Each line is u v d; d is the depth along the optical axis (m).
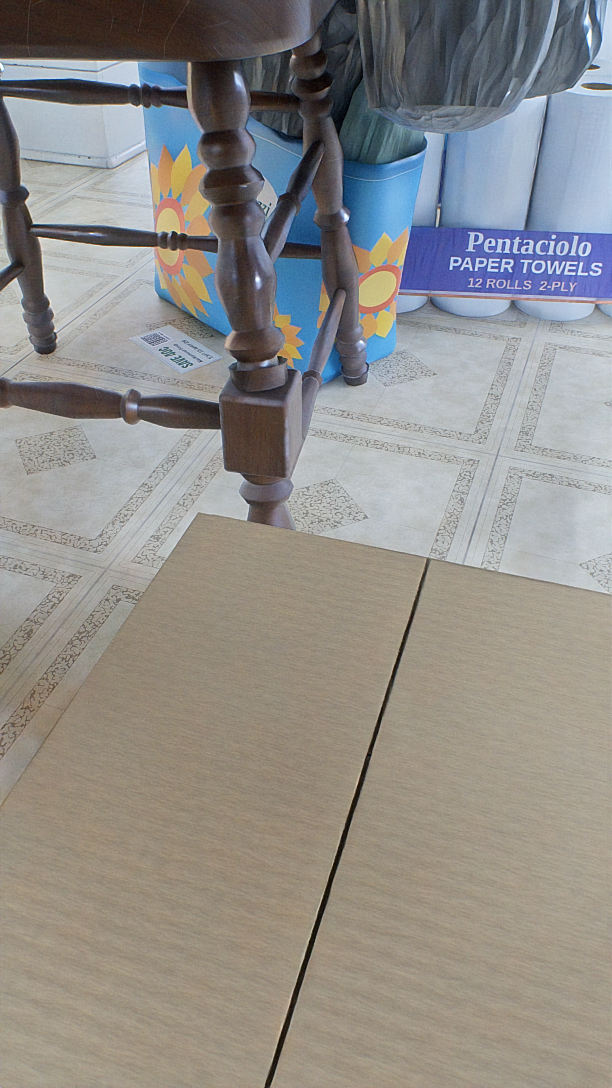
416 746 0.350
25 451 0.892
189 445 0.902
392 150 0.815
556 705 0.366
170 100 0.769
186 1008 0.271
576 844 0.315
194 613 0.410
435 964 0.282
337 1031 0.266
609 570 0.749
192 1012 0.270
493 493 0.837
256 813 0.326
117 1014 0.270
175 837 0.318
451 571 0.434
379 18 0.589
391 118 0.647
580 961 0.282
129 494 0.834
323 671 0.382
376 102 0.632
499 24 0.580
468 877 0.305
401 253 0.931
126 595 0.722
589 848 0.314
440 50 0.576
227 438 0.534
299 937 0.289
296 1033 0.265
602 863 0.309
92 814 0.325
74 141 1.660
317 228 0.877
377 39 0.599
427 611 0.411
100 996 0.274
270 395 0.515
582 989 0.275
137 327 1.120
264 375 0.510
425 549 0.770
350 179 0.827
